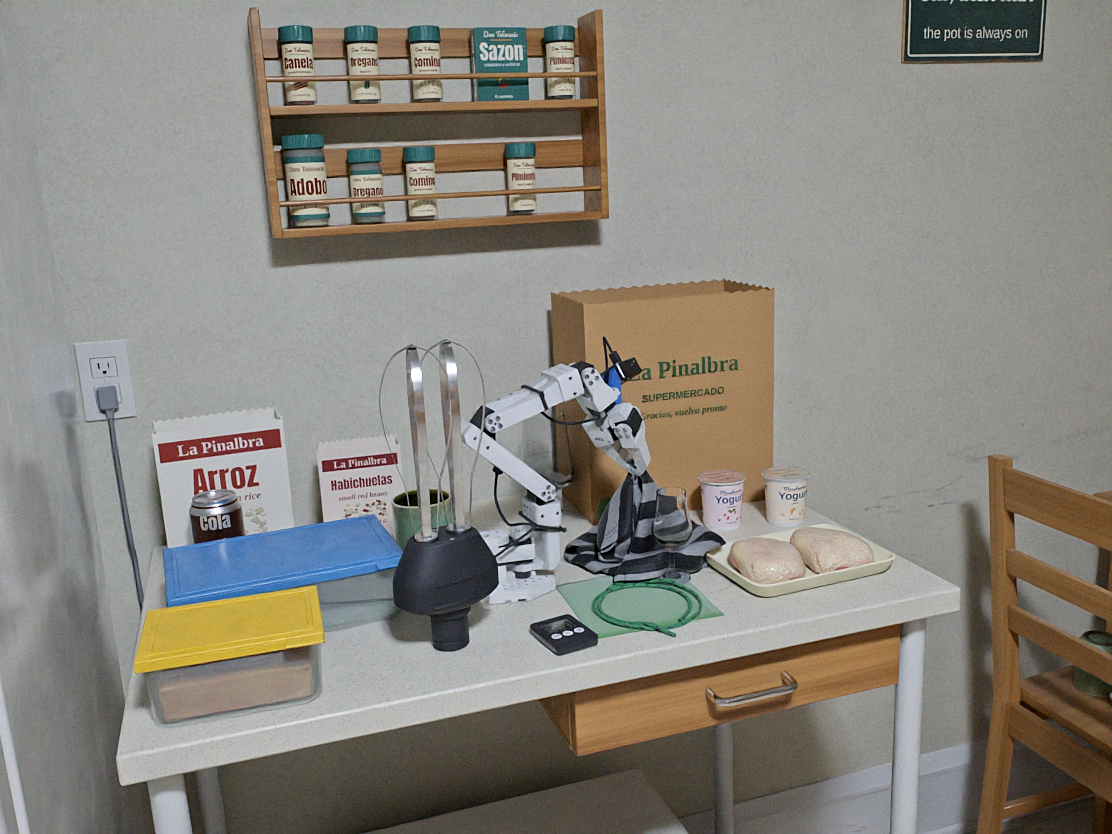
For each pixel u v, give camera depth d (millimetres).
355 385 1547
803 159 1708
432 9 1468
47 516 1062
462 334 1584
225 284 1457
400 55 1460
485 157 1530
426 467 1033
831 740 1996
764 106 1665
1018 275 1902
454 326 1577
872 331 1825
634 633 1127
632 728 1135
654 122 1611
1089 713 1746
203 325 1459
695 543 1278
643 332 1440
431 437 1603
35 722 900
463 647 1107
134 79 1365
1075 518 1578
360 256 1509
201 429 1342
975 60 1764
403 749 1703
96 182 1376
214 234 1438
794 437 1820
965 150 1807
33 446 1035
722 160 1662
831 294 1781
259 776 1631
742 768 1940
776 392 1788
